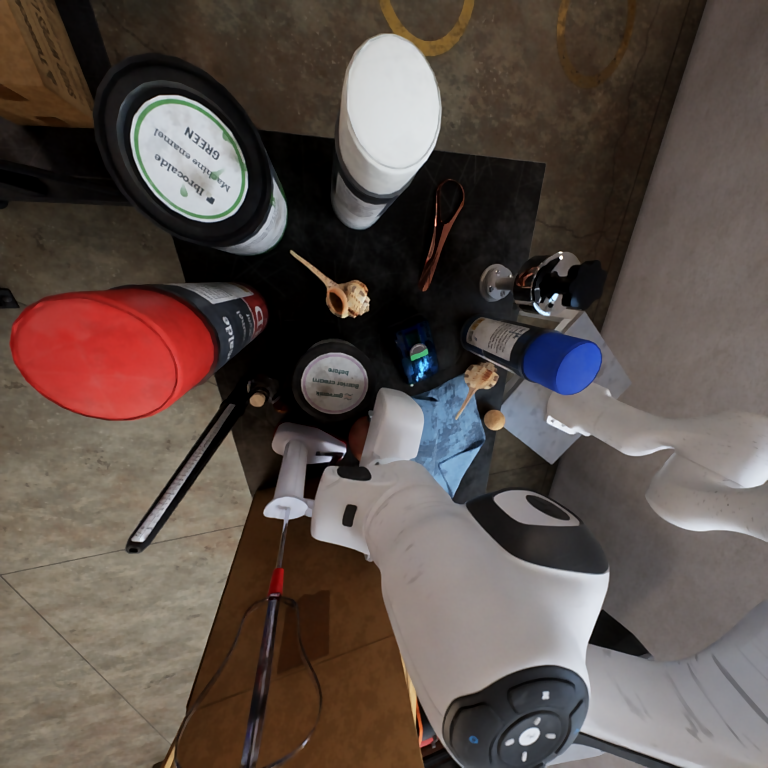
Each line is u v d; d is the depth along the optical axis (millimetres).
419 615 137
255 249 275
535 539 168
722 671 196
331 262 343
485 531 181
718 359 1222
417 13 933
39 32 575
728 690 187
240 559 340
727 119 1122
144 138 182
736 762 166
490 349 354
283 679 234
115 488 1330
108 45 793
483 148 1150
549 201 1314
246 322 246
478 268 396
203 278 315
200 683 236
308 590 300
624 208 1433
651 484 540
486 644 116
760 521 379
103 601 1583
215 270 315
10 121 680
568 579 161
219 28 834
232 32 844
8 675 1620
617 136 1274
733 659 195
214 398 1279
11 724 1788
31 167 626
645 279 1467
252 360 366
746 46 1055
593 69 1138
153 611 1712
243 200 208
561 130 1201
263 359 369
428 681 121
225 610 287
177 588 1688
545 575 158
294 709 215
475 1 959
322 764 187
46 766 2058
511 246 396
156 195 195
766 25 1005
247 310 257
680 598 1460
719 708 184
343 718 207
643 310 1491
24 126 689
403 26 937
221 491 1491
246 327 244
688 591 1422
